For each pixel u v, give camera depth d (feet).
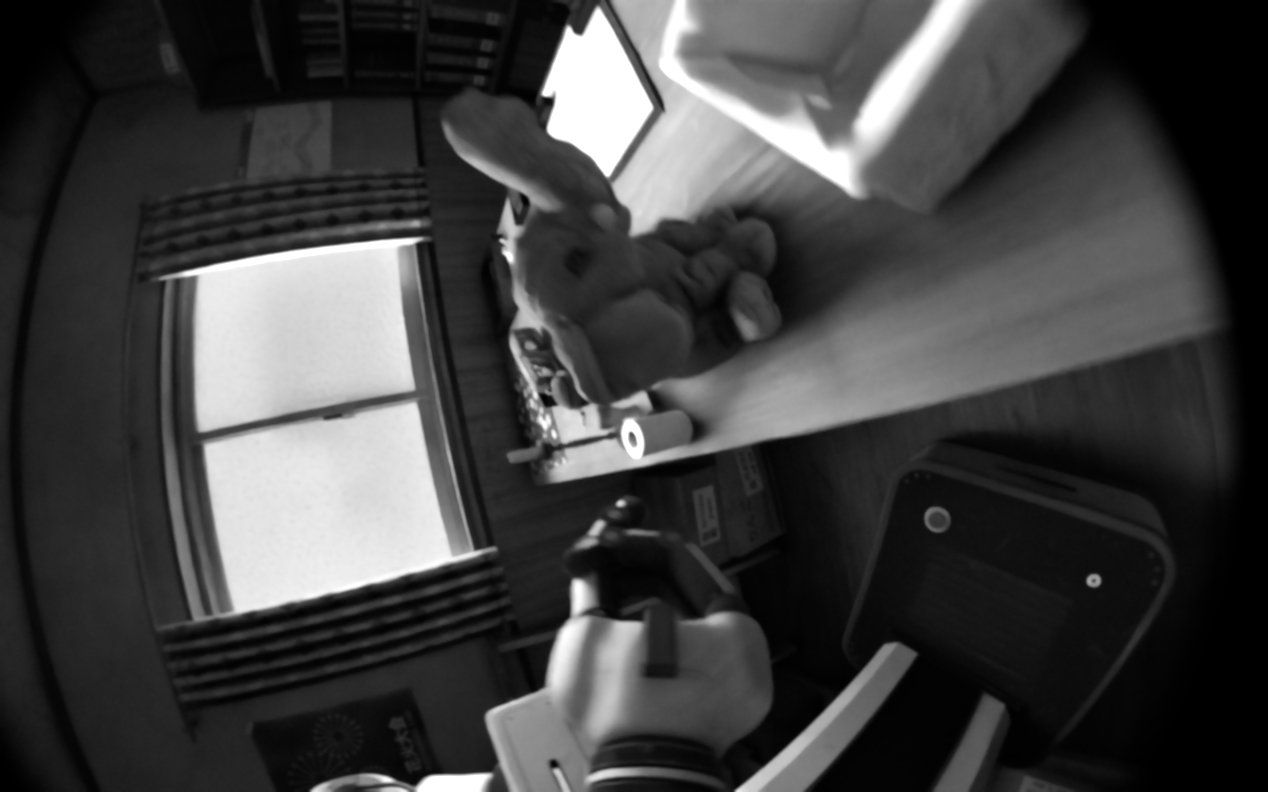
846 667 3.126
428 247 3.758
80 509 1.955
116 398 2.251
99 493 2.070
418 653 3.030
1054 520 1.108
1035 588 1.182
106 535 2.046
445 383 3.615
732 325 0.950
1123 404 1.071
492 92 4.298
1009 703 1.215
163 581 2.232
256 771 2.187
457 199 3.997
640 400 1.604
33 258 1.800
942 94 0.261
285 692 2.498
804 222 0.827
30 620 1.479
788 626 3.834
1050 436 1.490
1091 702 0.840
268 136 3.149
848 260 0.753
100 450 2.124
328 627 2.659
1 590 1.274
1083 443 1.306
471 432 3.628
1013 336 0.474
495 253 3.078
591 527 3.940
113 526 2.093
